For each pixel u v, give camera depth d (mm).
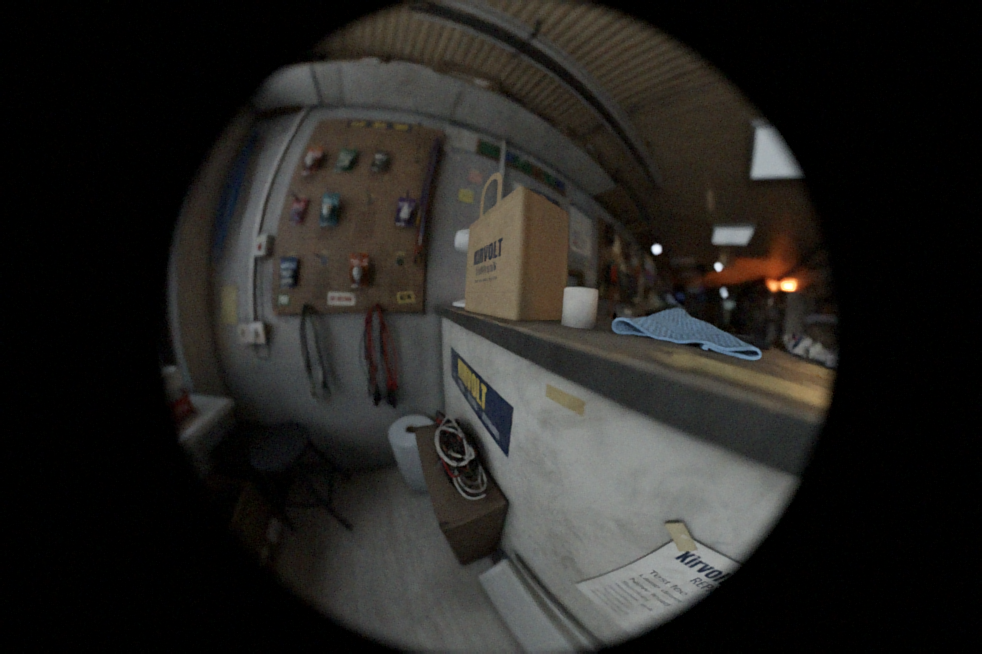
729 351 90
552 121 672
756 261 946
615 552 72
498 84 373
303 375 469
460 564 277
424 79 259
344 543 206
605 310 1534
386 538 315
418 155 534
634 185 1108
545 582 134
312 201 362
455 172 658
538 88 424
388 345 667
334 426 554
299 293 419
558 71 252
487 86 360
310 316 438
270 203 248
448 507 248
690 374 61
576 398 160
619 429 116
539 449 207
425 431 485
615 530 86
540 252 276
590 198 1202
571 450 160
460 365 519
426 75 239
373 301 557
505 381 285
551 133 624
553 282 305
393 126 420
